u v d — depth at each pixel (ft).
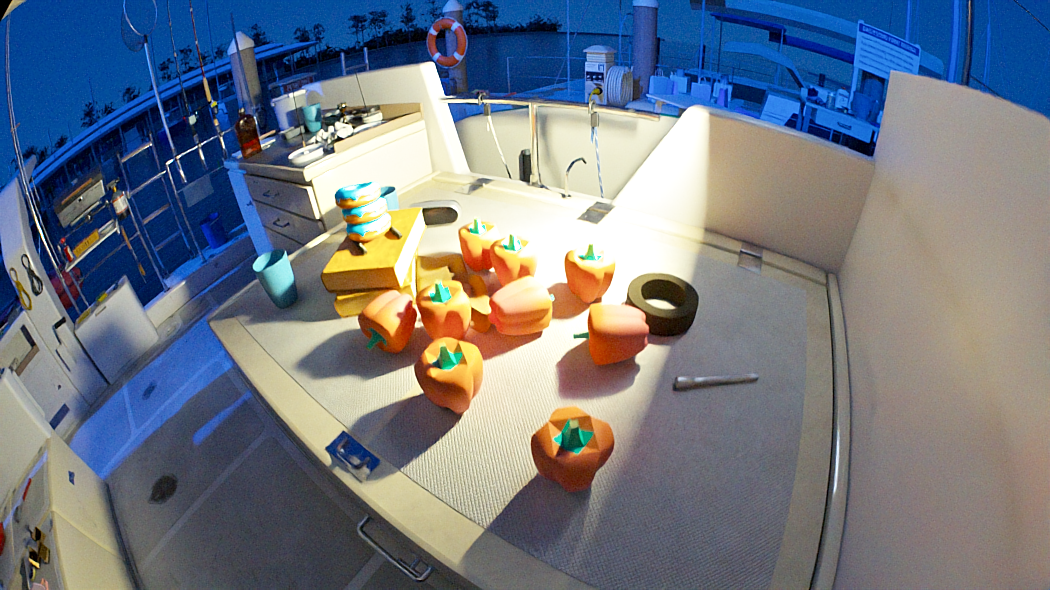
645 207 3.361
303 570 2.743
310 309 2.426
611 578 1.180
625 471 1.534
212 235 6.777
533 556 1.268
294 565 2.764
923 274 1.164
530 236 3.042
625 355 1.912
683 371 1.945
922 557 0.563
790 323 2.185
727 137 2.597
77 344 3.380
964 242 0.822
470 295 2.407
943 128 0.956
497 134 5.518
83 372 3.531
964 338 0.755
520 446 1.651
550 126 5.015
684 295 2.241
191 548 2.556
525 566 1.236
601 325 1.839
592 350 1.893
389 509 1.402
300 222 3.574
